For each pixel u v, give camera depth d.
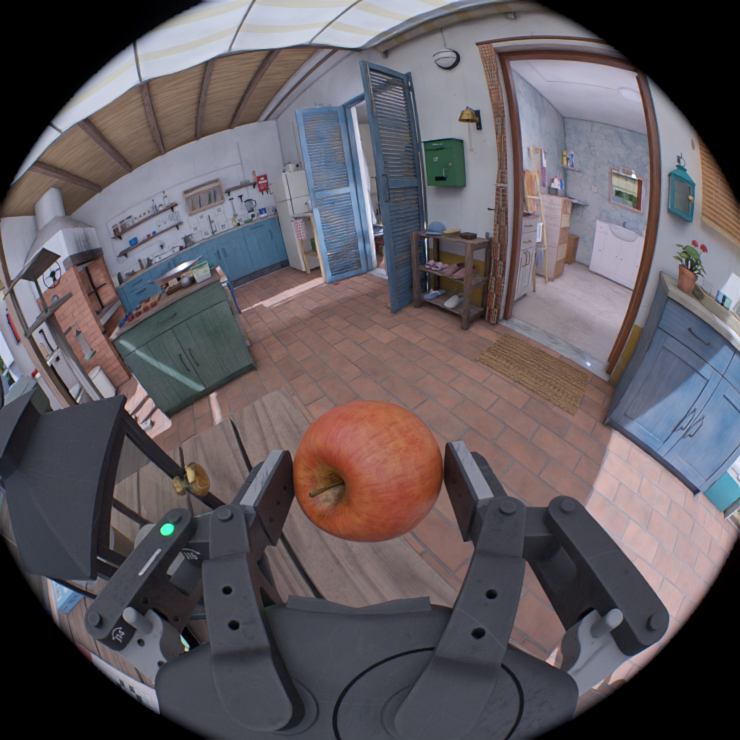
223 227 3.259
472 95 0.887
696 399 0.438
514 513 0.056
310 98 1.885
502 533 0.050
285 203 2.763
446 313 2.039
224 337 1.483
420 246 2.038
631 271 2.122
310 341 1.957
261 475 0.084
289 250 3.417
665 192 0.381
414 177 1.635
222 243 2.967
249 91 1.407
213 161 2.543
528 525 0.055
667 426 0.613
